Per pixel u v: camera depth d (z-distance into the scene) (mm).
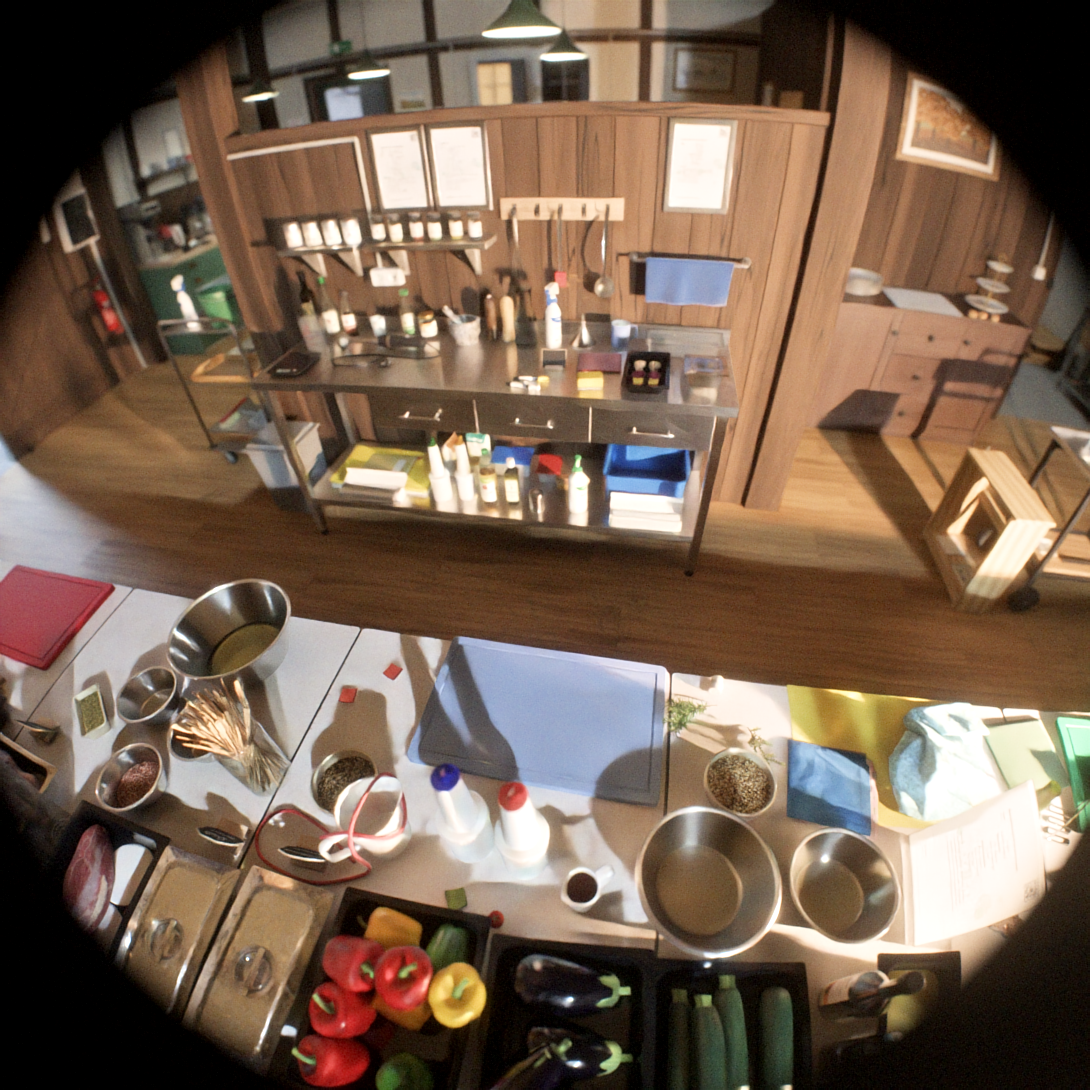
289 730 1154
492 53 4882
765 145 1742
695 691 1201
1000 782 989
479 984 691
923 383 3018
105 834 935
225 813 1011
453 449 2595
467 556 2617
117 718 1169
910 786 983
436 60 4969
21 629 1348
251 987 744
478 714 1154
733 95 4755
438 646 1317
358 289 2418
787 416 2412
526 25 1886
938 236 2816
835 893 874
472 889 914
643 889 816
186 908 818
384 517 2862
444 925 825
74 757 1086
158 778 996
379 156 1994
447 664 1253
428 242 2083
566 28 4598
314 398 2901
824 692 1182
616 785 1031
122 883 885
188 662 1207
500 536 2719
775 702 1171
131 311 4361
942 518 2492
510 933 859
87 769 1067
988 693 1934
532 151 1905
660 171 1876
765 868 839
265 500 3016
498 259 2217
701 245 2029
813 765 1044
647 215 1994
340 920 819
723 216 1939
